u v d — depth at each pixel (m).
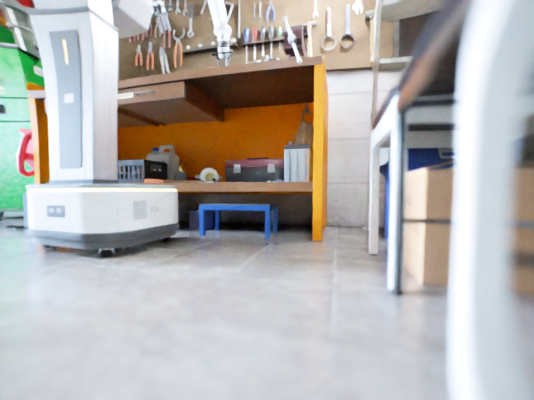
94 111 1.039
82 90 1.048
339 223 1.958
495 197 0.249
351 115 1.902
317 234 1.386
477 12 0.295
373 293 0.680
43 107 1.882
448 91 0.590
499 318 0.254
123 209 1.036
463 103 0.271
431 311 0.568
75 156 1.071
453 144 1.004
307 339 0.468
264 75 1.495
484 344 0.258
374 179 1.070
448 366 0.390
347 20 1.815
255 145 2.066
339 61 1.868
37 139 1.812
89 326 0.501
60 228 1.030
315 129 1.363
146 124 2.168
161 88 1.574
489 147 0.248
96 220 0.993
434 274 0.722
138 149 2.316
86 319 0.528
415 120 0.654
